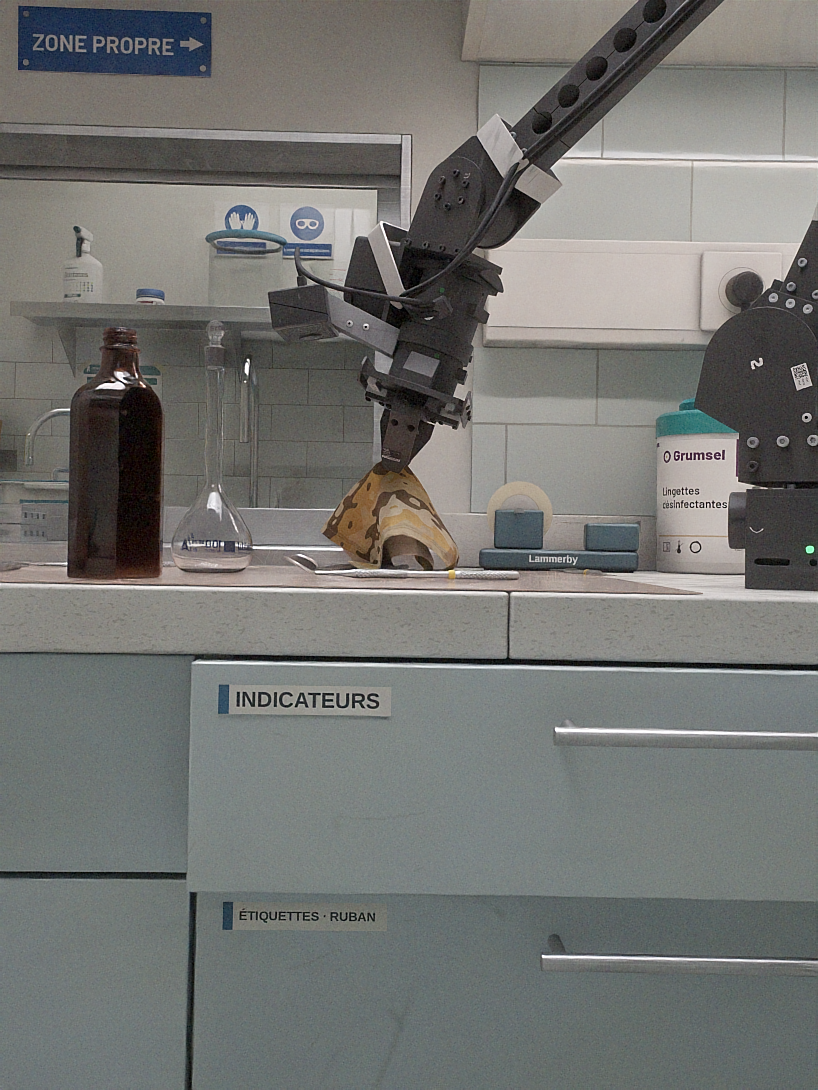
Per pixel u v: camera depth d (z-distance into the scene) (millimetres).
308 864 600
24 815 632
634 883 602
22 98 1208
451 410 852
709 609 613
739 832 603
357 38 1214
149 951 633
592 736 565
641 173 1211
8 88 1208
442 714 601
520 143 852
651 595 614
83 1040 632
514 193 891
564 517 1201
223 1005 633
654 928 637
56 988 632
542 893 601
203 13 1208
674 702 603
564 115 832
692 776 603
